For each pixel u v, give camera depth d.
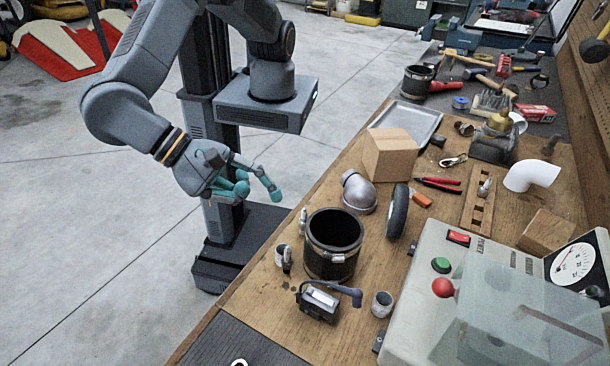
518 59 1.664
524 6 2.985
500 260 0.578
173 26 0.471
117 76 0.426
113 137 0.429
